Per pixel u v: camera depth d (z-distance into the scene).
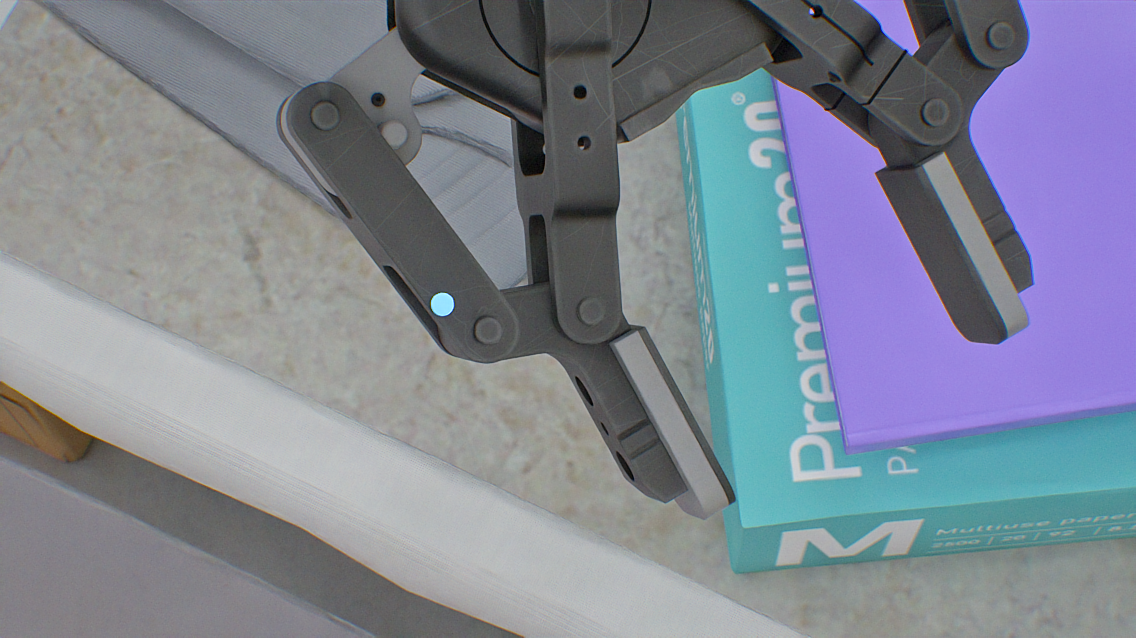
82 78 0.798
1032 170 0.698
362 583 1.391
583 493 0.754
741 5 0.462
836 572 0.746
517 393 0.764
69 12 0.803
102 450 1.417
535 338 0.459
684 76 0.460
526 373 0.766
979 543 0.736
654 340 0.768
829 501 0.690
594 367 0.462
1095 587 0.743
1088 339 0.683
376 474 0.761
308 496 0.761
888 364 0.682
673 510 0.752
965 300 0.482
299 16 0.794
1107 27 0.711
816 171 0.699
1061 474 0.691
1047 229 0.693
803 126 0.704
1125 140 0.700
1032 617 0.741
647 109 0.459
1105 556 0.746
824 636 0.740
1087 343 0.683
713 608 0.746
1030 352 0.682
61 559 1.624
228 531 1.402
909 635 0.740
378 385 0.766
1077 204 0.695
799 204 0.705
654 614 0.745
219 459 0.765
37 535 1.629
